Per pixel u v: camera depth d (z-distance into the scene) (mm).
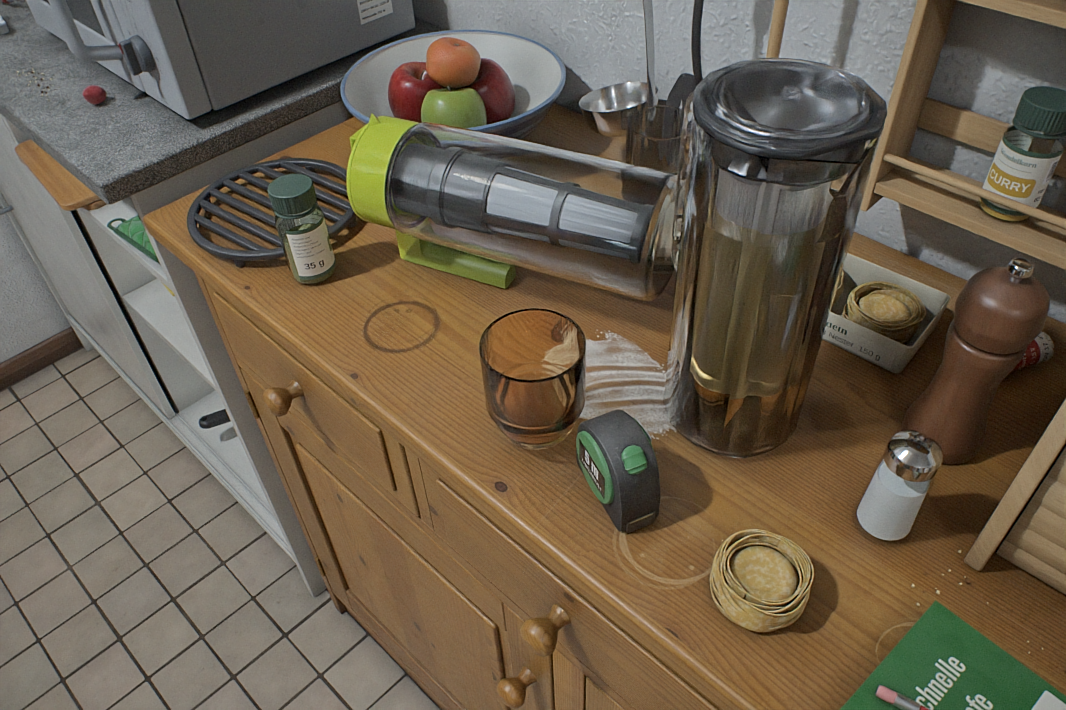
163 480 1702
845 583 535
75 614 1487
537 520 578
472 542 727
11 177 1472
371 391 674
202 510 1644
